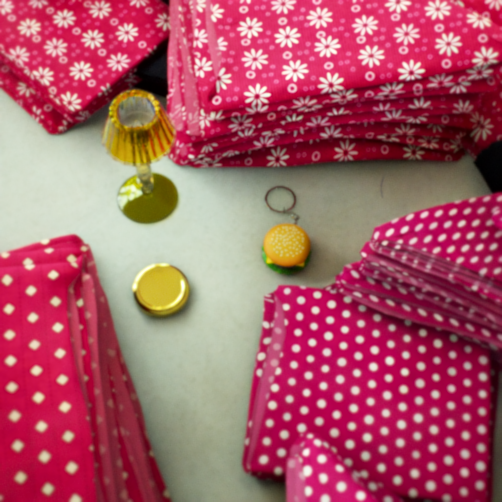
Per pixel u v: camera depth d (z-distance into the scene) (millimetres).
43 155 946
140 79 971
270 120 871
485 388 803
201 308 863
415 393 795
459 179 944
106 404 729
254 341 848
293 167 946
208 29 866
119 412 739
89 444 688
